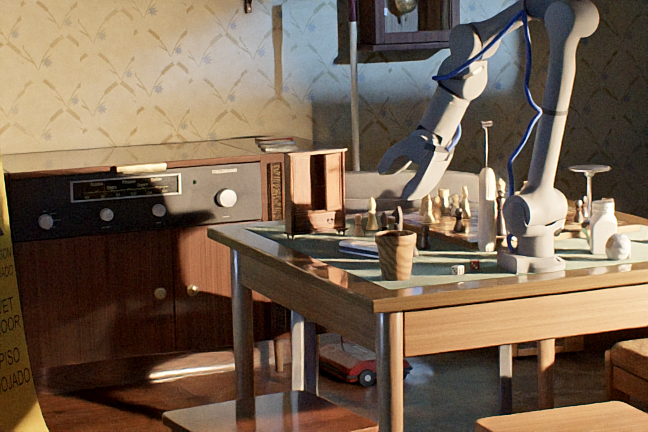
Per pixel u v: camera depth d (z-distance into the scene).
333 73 5.271
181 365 5.155
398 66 5.360
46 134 4.919
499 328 2.844
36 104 4.897
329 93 5.273
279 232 3.356
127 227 4.577
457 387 4.958
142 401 4.876
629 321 2.951
